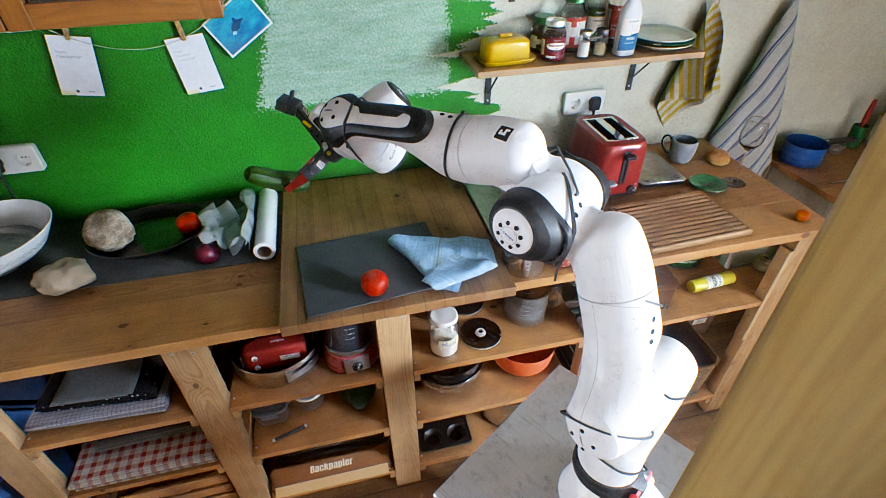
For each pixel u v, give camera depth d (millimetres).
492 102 1631
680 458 1034
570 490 927
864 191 89
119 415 1302
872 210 88
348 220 1450
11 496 1428
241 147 1524
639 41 1471
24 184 1439
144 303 1226
